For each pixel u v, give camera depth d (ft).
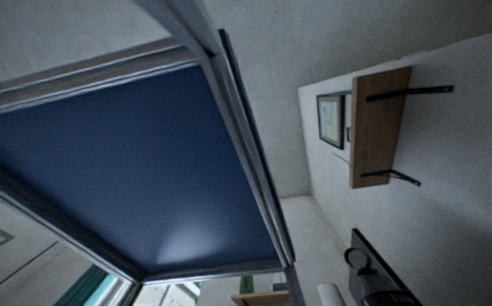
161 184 1.414
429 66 1.446
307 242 5.327
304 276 4.370
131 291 2.037
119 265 1.953
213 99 1.046
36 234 6.667
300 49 4.776
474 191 1.378
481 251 1.452
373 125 1.894
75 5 4.242
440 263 1.898
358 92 1.703
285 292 3.633
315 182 6.420
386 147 2.048
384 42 4.702
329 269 4.416
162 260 2.071
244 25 4.479
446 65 1.325
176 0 0.381
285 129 6.077
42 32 4.528
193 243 1.880
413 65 1.576
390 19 4.434
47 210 1.506
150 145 1.215
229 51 0.911
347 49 4.784
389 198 2.447
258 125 5.988
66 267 6.314
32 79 0.865
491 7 4.319
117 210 1.582
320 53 4.832
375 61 4.949
